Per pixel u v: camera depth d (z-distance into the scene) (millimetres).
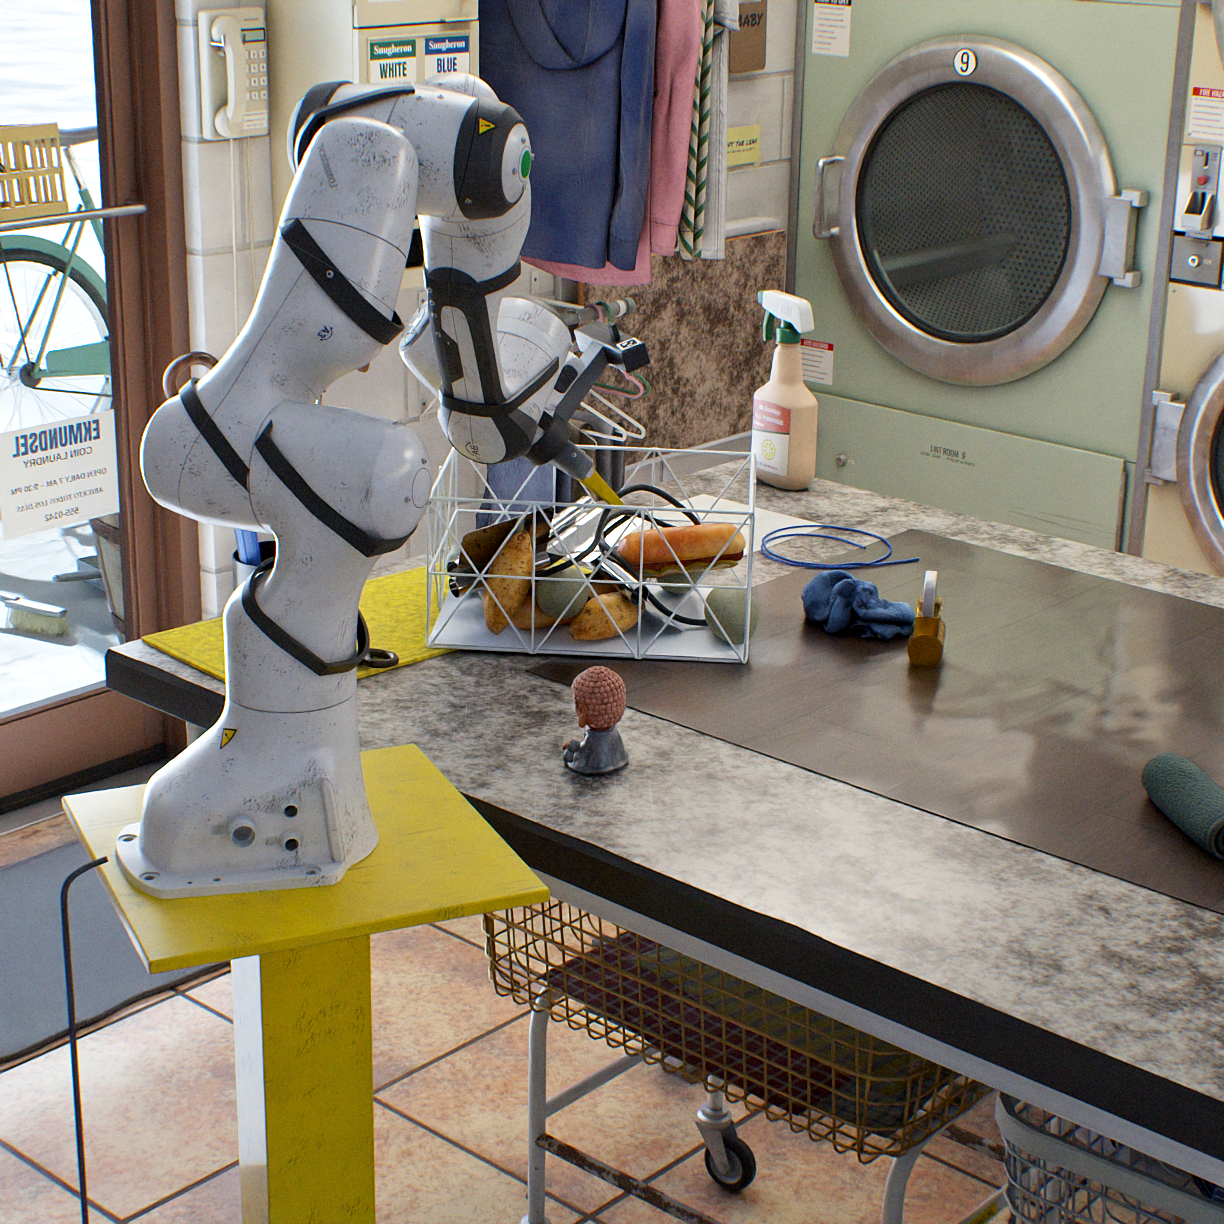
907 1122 2451
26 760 4269
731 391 5285
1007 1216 3090
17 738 4242
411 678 2448
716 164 4378
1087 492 5034
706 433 5252
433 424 4704
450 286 2143
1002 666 2506
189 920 1827
